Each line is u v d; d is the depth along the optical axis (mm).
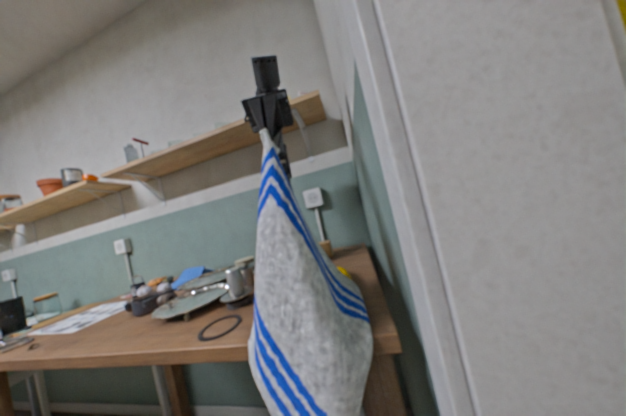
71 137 1338
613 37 114
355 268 558
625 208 111
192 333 393
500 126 124
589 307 115
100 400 1333
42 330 660
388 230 329
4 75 1378
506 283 125
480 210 127
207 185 1087
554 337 120
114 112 1239
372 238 754
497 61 123
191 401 1149
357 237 903
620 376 113
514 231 123
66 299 1390
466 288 130
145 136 1183
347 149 904
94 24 1212
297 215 298
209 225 1090
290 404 248
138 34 1179
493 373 128
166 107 1141
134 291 845
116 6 1151
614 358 113
